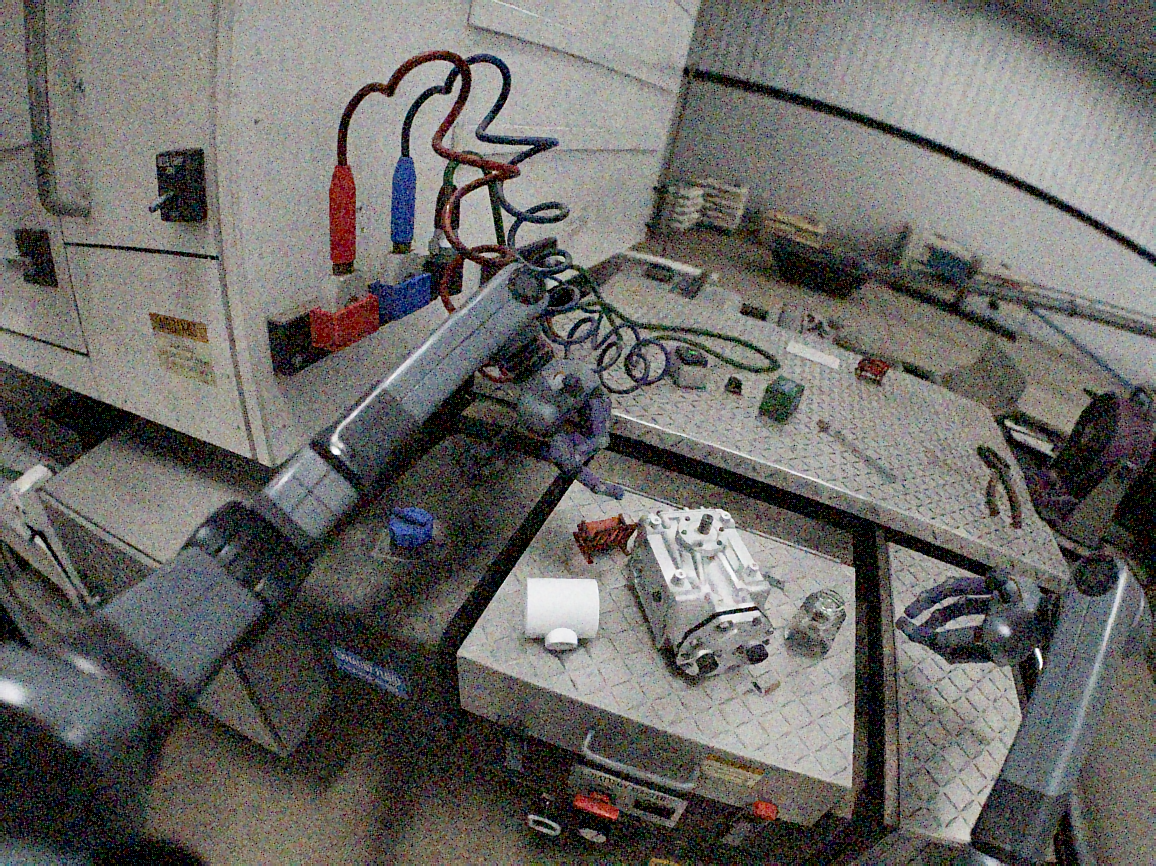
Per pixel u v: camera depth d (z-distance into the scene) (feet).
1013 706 2.869
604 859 4.887
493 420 3.881
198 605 1.035
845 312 21.562
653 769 2.744
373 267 2.598
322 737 5.041
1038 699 1.560
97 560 2.542
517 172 1.838
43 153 1.299
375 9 1.671
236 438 2.382
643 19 4.177
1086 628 1.534
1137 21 13.681
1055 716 1.488
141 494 2.595
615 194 5.650
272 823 4.279
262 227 1.793
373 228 2.458
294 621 3.156
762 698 2.748
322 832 4.378
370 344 2.849
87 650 0.686
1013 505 4.194
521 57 2.871
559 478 3.823
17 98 1.280
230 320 1.971
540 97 3.334
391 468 3.776
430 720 3.046
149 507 2.545
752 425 4.151
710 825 3.079
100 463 2.675
